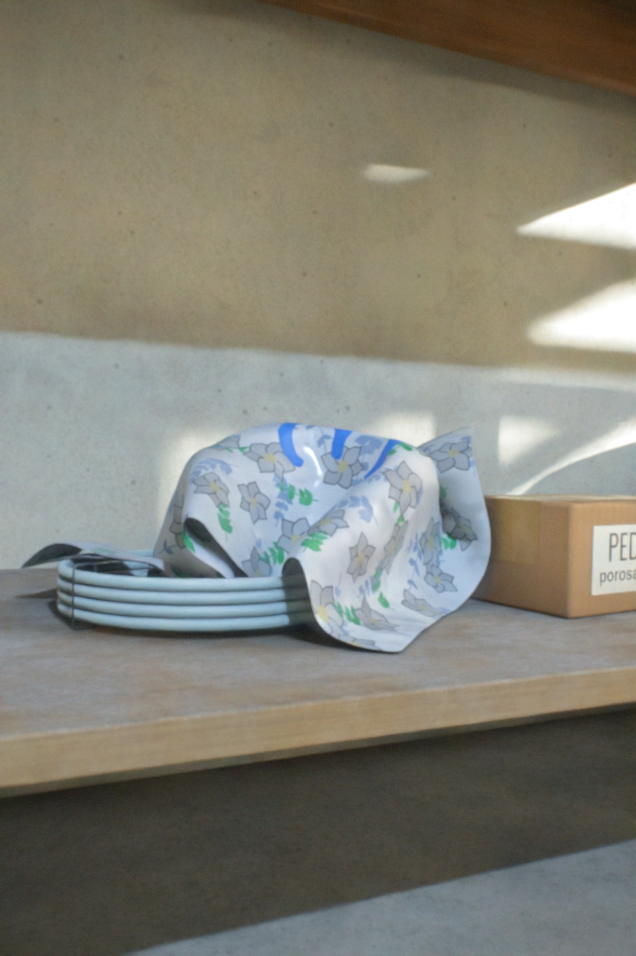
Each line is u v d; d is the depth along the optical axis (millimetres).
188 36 863
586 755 962
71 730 313
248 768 901
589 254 1086
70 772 313
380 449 551
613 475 1115
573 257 1076
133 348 850
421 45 975
